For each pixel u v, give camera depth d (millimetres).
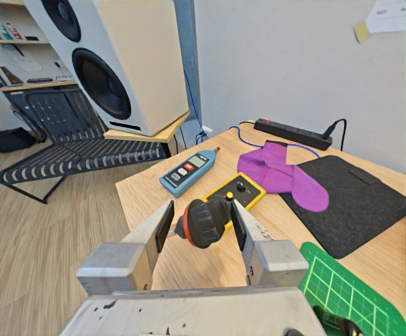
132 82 259
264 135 478
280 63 435
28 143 1669
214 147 412
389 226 198
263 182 275
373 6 250
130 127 370
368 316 129
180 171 278
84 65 266
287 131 433
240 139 450
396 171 337
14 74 1618
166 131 396
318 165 316
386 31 253
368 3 253
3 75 1565
